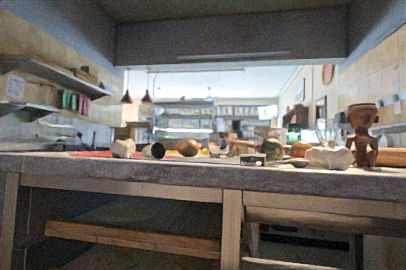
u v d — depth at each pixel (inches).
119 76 134.05
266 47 110.98
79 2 99.59
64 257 28.74
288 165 24.47
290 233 89.60
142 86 263.41
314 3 104.66
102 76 117.55
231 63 115.62
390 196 15.09
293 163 20.90
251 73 203.49
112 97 127.26
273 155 22.44
